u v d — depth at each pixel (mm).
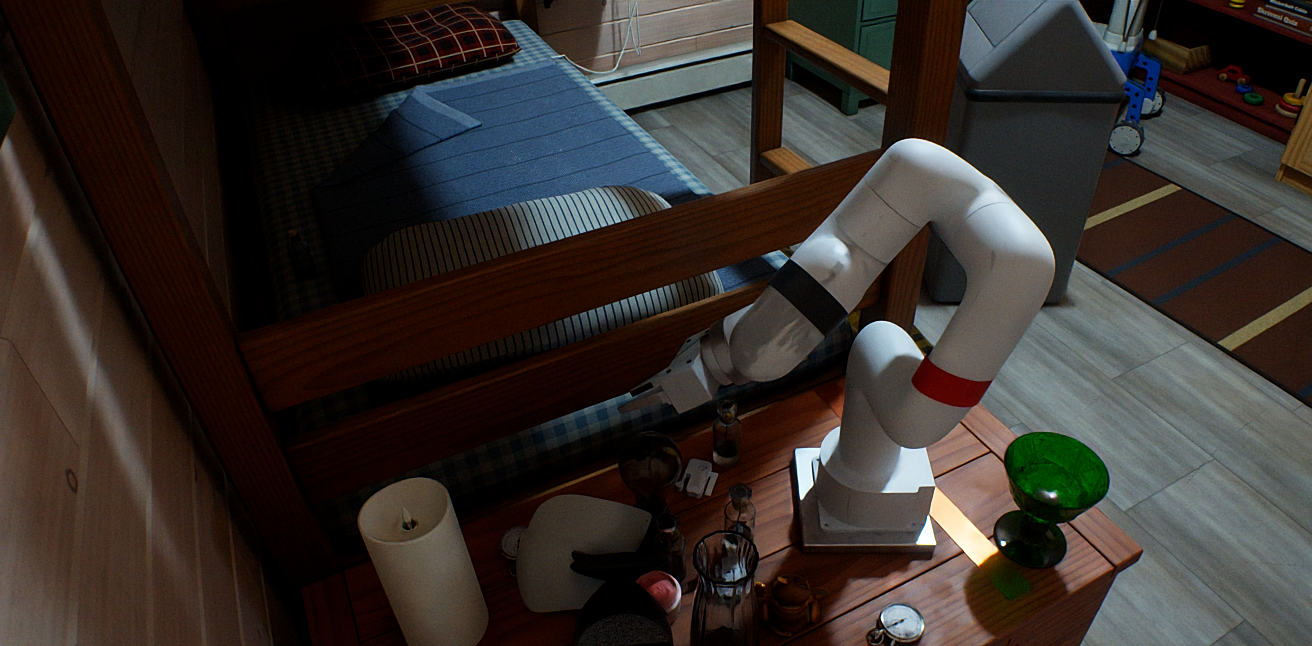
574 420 1329
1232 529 1669
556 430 1320
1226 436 1873
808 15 3278
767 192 1154
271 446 991
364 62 2275
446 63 2355
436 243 1472
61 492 546
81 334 690
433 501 913
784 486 1176
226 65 2510
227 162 2344
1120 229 2564
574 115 2148
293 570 1113
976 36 1986
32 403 544
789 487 1174
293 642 1146
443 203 1821
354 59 2277
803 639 989
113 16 1241
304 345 961
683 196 1800
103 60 694
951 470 1189
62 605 489
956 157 827
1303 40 2802
